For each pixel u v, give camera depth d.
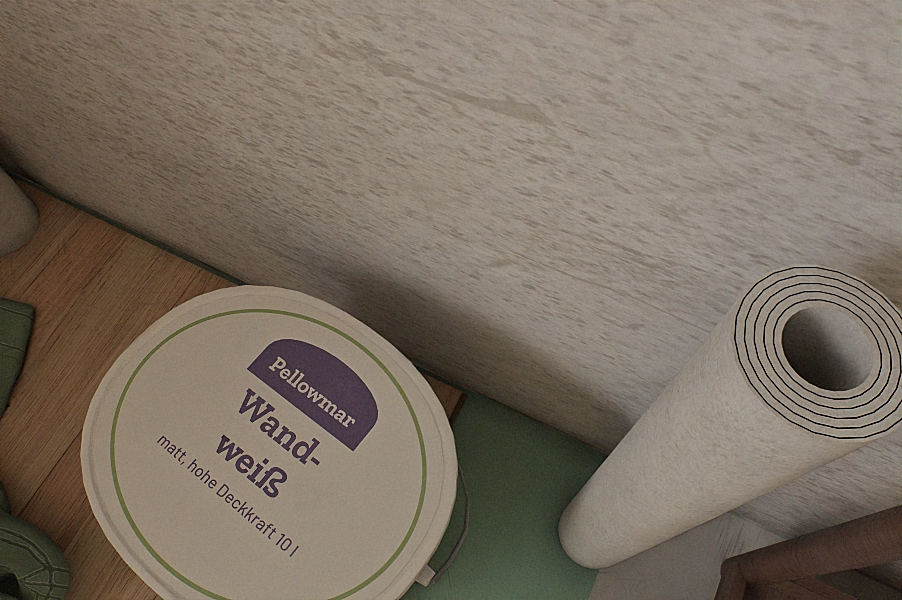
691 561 0.739
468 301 0.621
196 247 0.865
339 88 0.440
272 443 0.522
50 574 0.664
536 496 0.770
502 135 0.404
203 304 0.576
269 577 0.479
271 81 0.470
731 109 0.312
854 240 0.343
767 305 0.286
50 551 0.676
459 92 0.390
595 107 0.351
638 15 0.294
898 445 0.485
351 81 0.428
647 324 0.508
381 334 0.811
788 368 0.274
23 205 0.894
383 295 0.705
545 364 0.659
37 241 0.914
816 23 0.260
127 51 0.527
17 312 0.850
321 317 0.570
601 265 0.471
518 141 0.402
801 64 0.277
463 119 0.409
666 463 0.380
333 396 0.539
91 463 0.515
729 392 0.287
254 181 0.619
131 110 0.614
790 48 0.274
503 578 0.731
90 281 0.887
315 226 0.639
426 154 0.457
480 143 0.420
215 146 0.596
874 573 0.719
